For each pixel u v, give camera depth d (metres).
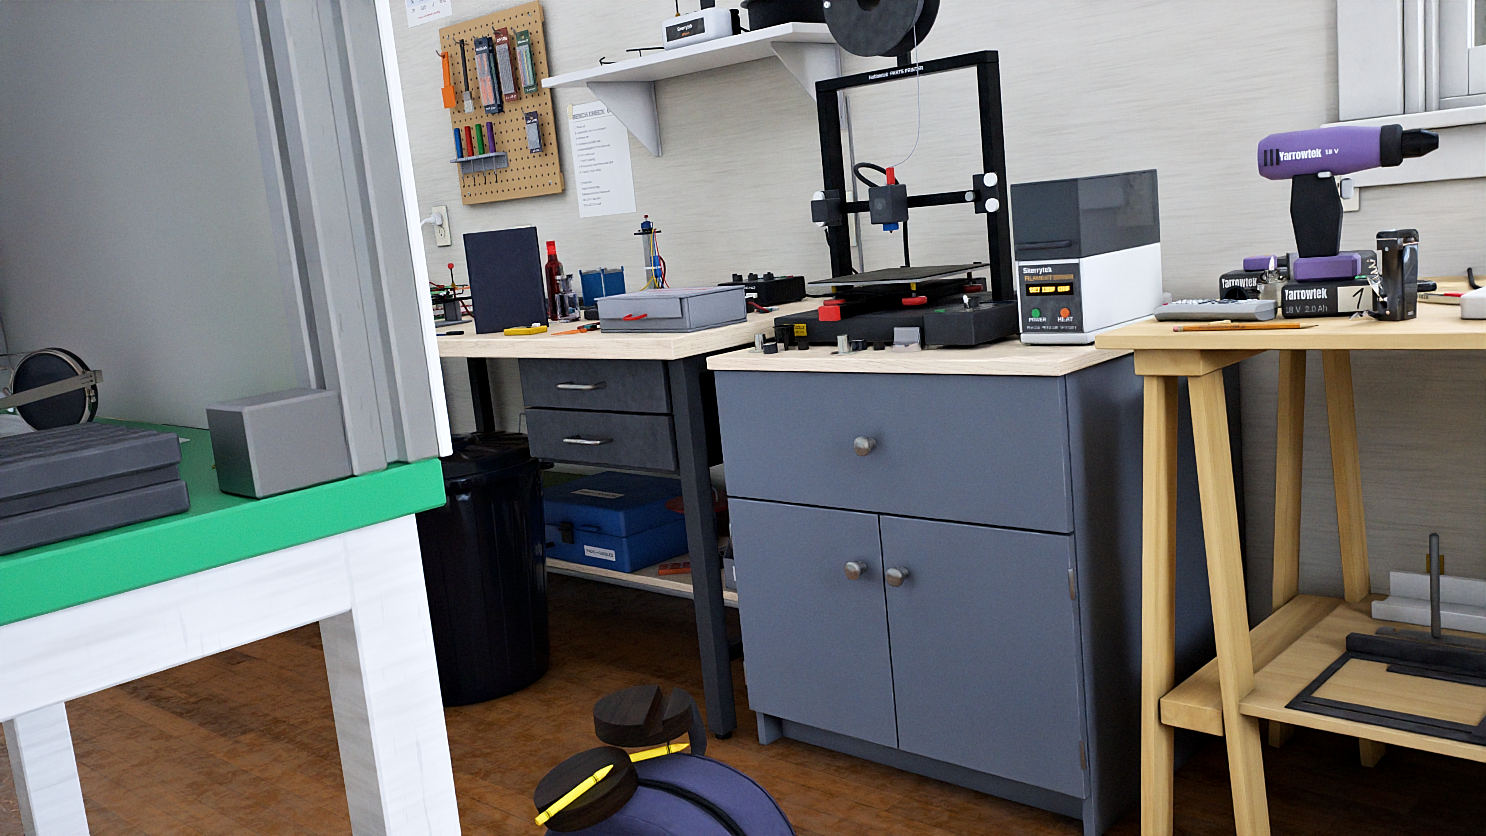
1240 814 1.705
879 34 2.173
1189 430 2.080
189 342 0.707
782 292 2.686
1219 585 1.664
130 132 0.709
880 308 2.199
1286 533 2.063
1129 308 1.951
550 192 3.357
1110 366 1.880
